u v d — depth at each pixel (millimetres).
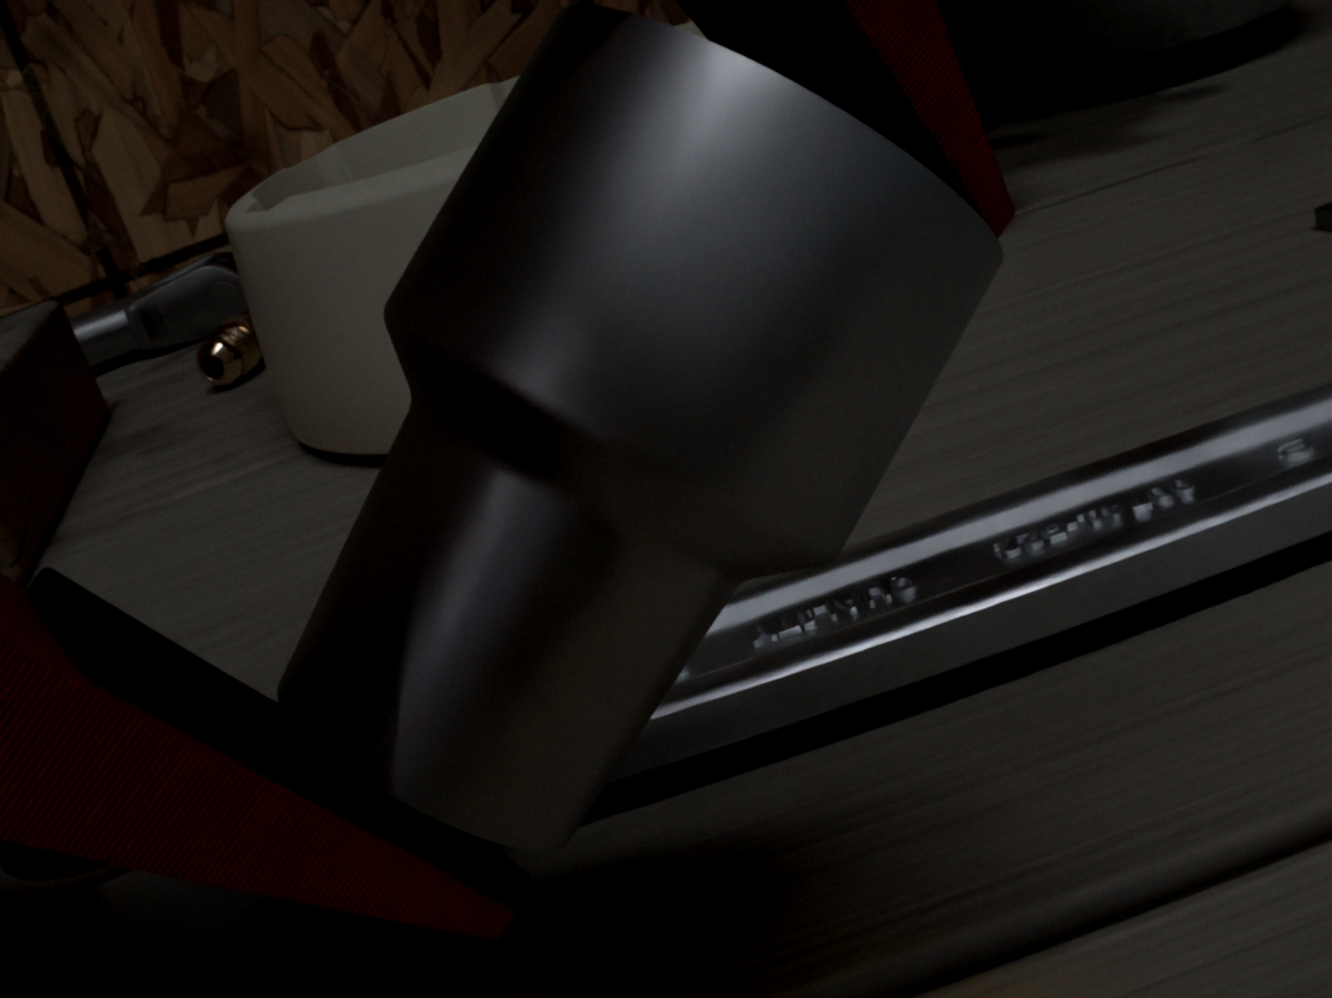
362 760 80
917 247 76
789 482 77
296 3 524
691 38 74
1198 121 364
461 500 79
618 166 74
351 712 80
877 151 74
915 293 78
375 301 283
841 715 168
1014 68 413
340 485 303
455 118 394
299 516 293
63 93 524
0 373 339
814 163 73
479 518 79
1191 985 115
